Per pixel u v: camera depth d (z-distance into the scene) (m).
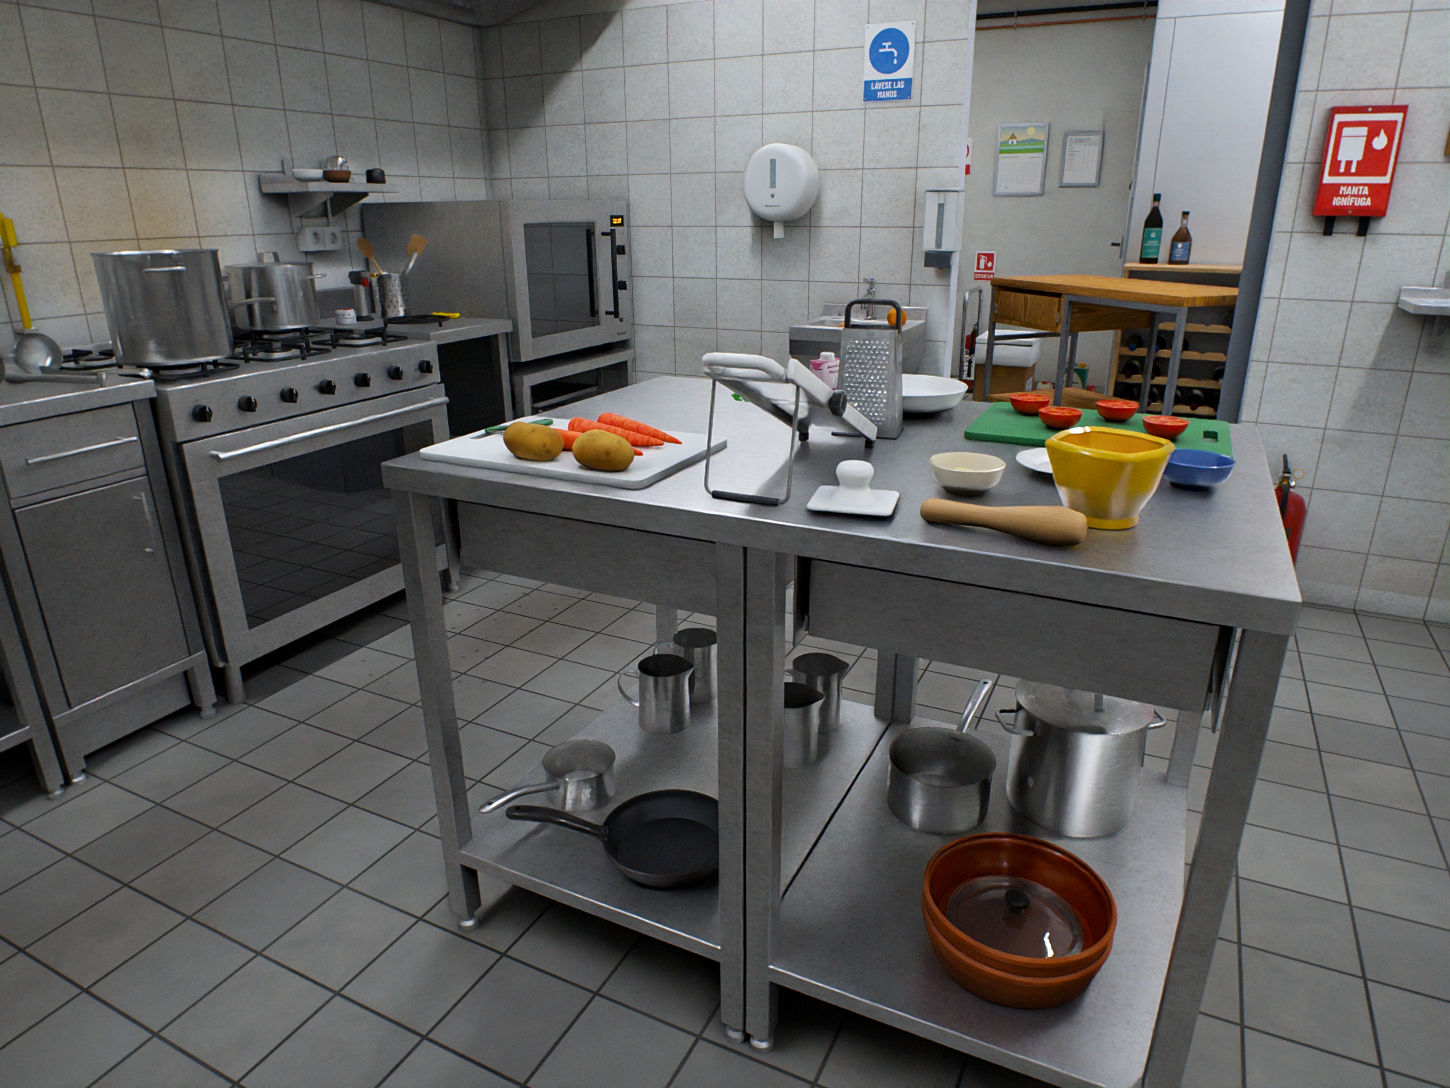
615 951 1.638
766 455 1.398
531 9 3.650
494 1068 1.409
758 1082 1.385
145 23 2.595
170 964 1.601
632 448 1.270
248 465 2.311
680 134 3.541
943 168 3.158
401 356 2.735
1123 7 5.658
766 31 3.274
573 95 3.689
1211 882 1.013
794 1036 1.464
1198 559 0.975
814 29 3.199
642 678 1.946
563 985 1.564
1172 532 1.057
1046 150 6.126
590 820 1.693
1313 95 2.636
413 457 1.400
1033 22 5.928
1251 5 3.837
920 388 1.773
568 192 3.840
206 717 2.400
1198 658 1.019
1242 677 0.929
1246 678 0.928
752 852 1.303
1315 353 2.841
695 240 3.655
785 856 1.595
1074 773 1.592
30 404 1.872
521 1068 1.409
